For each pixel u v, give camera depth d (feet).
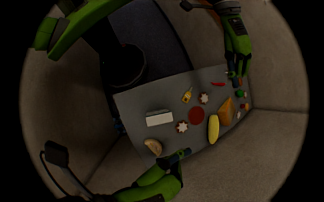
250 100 1.449
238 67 0.414
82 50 1.753
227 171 0.595
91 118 1.922
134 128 1.020
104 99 3.125
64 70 0.999
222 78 1.245
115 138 2.914
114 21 3.382
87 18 0.374
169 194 0.204
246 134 0.960
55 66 0.655
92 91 2.332
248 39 0.241
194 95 1.148
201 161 0.997
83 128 1.438
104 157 1.718
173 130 1.103
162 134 1.079
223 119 1.135
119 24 3.468
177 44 4.070
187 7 0.306
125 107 1.001
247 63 0.348
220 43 1.879
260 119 0.977
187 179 0.763
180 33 3.595
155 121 0.743
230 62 0.430
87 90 2.036
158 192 0.196
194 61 3.683
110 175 1.004
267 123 0.734
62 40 0.294
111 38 1.780
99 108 2.551
